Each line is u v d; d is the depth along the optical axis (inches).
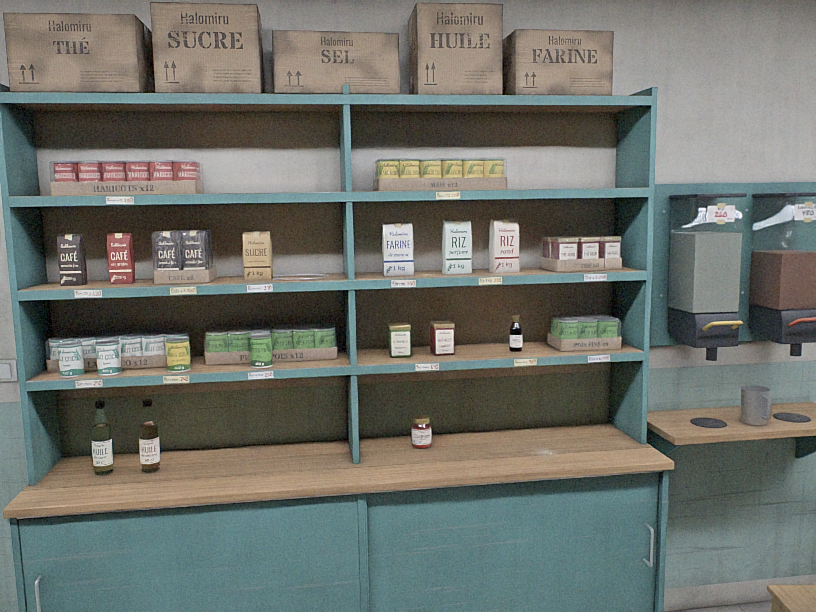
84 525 88.25
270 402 107.33
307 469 97.30
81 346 93.64
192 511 89.98
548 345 108.47
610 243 102.61
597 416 115.41
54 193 91.46
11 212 88.62
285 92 90.98
